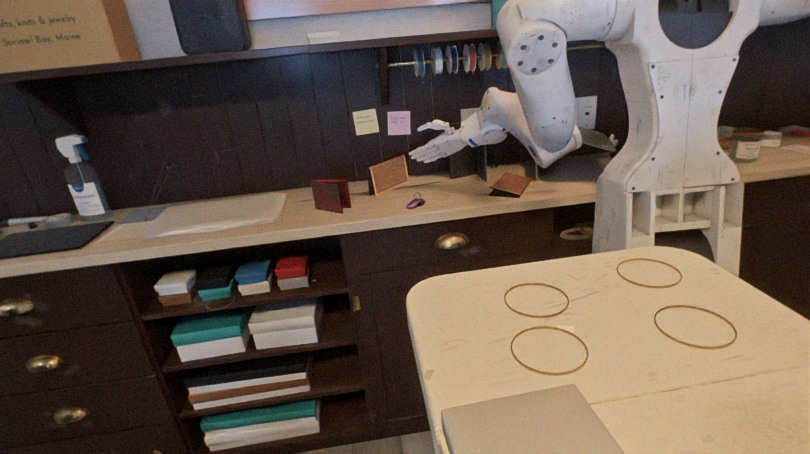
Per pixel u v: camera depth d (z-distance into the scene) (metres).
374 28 1.394
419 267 1.319
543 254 1.360
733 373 0.355
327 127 1.486
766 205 1.402
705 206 0.770
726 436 0.302
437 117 1.523
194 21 1.214
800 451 0.287
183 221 1.294
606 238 0.824
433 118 1.523
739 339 0.391
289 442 1.542
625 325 0.422
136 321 1.278
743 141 1.396
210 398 1.442
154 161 1.453
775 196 1.393
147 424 1.406
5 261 1.162
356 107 1.474
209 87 1.390
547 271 0.527
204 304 1.318
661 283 0.484
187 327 1.375
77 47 1.131
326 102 1.455
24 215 1.463
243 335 1.411
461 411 0.303
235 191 1.528
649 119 0.728
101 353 1.287
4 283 1.168
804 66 1.632
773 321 0.409
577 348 0.398
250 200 1.428
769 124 1.705
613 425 0.319
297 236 1.212
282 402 1.475
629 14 0.664
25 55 1.118
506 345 0.410
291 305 1.445
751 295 0.450
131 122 1.398
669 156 0.725
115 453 1.434
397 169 1.460
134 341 1.287
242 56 1.140
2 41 1.098
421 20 1.403
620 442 0.305
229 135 1.454
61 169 1.423
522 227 1.314
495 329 0.433
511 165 1.600
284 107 1.443
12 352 1.248
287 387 1.472
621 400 0.339
